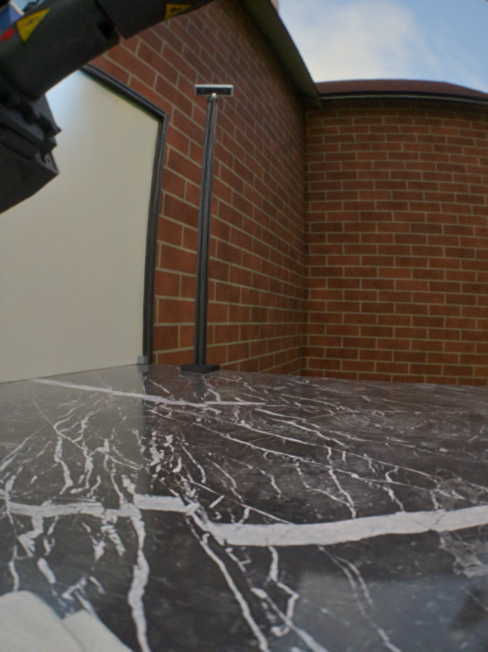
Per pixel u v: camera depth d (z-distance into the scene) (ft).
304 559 0.498
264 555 0.512
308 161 7.999
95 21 0.357
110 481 0.748
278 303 6.526
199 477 0.818
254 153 5.242
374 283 7.611
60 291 2.059
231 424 1.277
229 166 4.490
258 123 5.340
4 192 0.543
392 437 1.112
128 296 2.662
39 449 0.870
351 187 7.673
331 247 7.921
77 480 0.726
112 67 2.305
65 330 2.116
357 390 1.934
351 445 1.054
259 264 5.610
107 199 2.353
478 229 6.652
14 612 0.247
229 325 4.735
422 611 0.333
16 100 0.381
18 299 1.766
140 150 2.599
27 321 1.836
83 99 1.944
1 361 1.671
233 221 4.696
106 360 2.475
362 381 2.228
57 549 0.454
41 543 0.458
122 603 0.362
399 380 7.480
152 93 2.865
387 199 7.391
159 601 0.380
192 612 0.365
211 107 2.441
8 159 0.544
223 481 0.802
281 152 6.461
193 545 0.533
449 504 0.626
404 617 0.329
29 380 1.823
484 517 0.543
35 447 0.879
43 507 0.576
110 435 1.070
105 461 0.860
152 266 2.801
